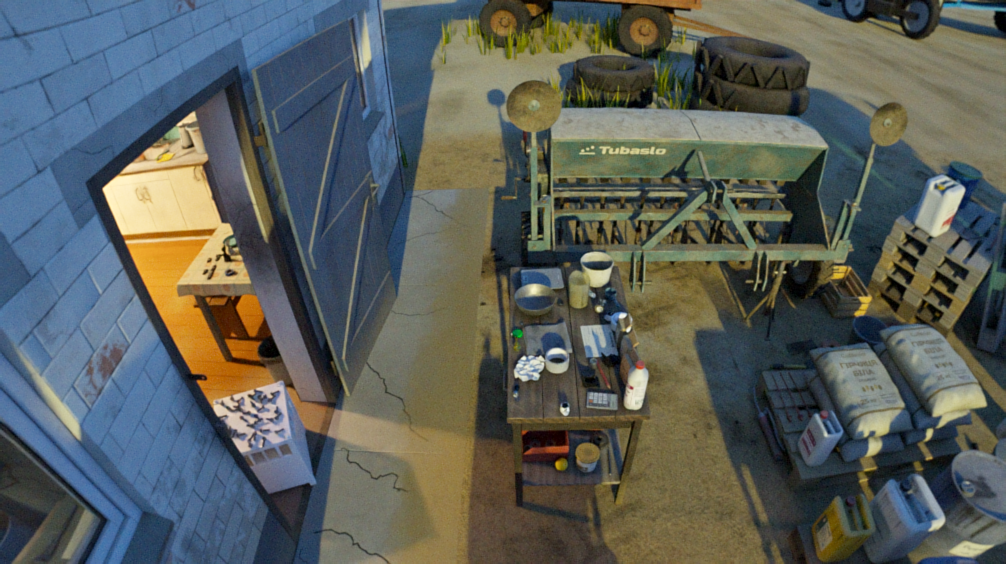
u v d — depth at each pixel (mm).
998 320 3359
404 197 5322
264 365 3534
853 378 2643
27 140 983
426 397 3300
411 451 2983
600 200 4272
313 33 2834
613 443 2726
